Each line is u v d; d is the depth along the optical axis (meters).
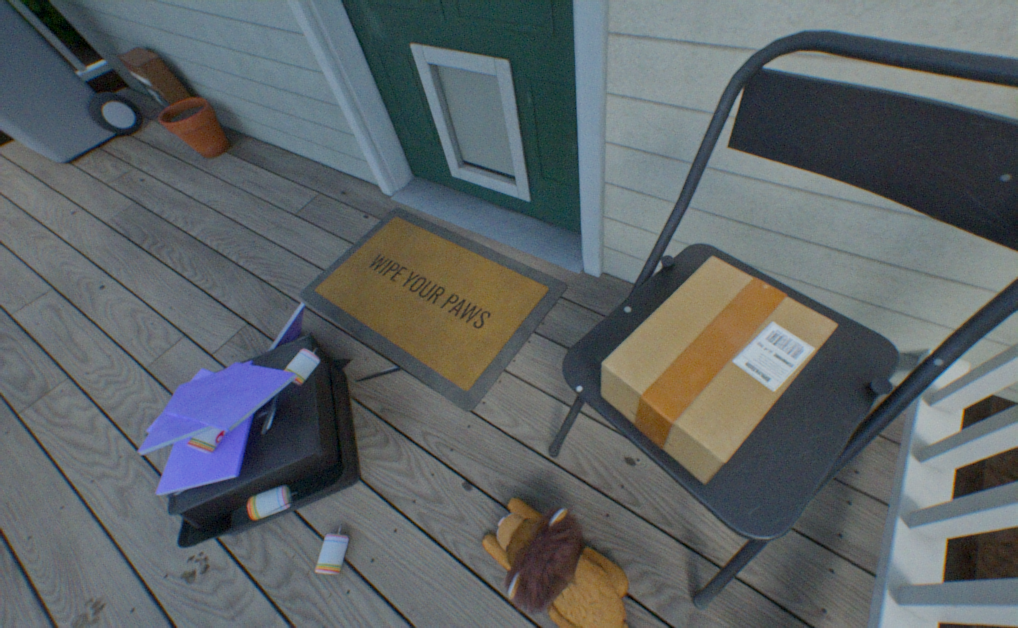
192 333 1.466
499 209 1.589
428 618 0.897
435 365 1.237
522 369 1.201
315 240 1.653
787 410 0.589
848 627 0.798
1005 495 0.586
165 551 1.059
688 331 0.570
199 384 1.035
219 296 1.550
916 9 0.573
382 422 1.170
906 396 0.547
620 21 0.780
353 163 1.788
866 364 0.610
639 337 0.576
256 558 1.016
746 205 0.906
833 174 0.595
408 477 1.073
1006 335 0.812
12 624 1.024
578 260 1.395
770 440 0.570
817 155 0.593
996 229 0.497
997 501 0.594
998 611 0.538
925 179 0.522
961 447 0.712
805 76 0.545
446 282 1.414
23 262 1.840
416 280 1.438
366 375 1.264
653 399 0.522
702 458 0.503
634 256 1.227
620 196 1.090
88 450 1.257
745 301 0.582
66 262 1.794
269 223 1.758
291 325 1.194
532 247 1.458
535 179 1.371
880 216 0.774
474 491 1.030
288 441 0.958
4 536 1.157
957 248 0.747
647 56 0.797
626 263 1.269
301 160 1.999
